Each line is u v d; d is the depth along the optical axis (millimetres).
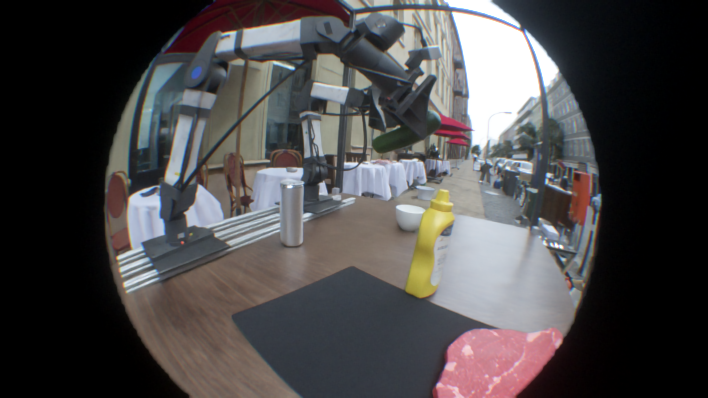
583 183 1755
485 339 258
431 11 9780
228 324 286
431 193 4997
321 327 312
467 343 256
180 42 1152
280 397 186
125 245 901
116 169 1086
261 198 1955
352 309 360
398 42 6026
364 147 719
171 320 248
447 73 15218
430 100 10104
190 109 336
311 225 736
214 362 208
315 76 3323
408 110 379
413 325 325
